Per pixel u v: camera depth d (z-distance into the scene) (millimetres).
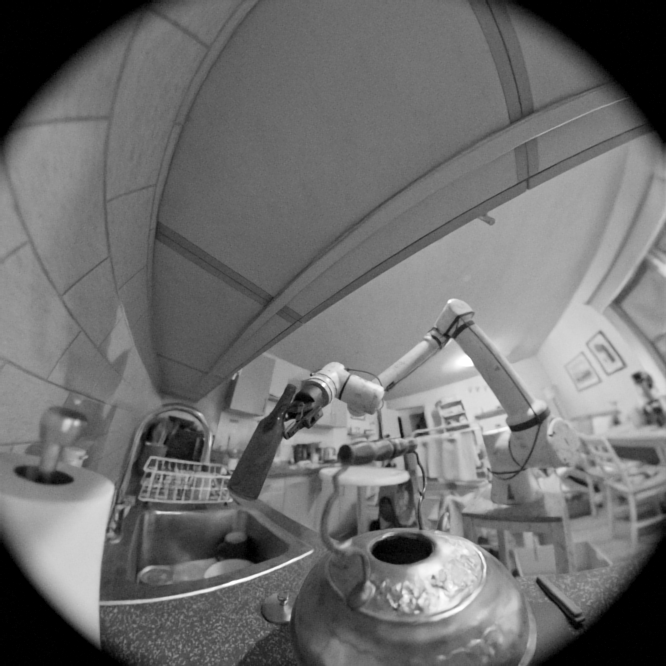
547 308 1392
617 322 651
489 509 333
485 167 109
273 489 1105
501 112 59
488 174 114
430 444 976
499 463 417
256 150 113
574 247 719
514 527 228
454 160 108
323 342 2088
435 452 931
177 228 168
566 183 413
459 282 1259
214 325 355
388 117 90
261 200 158
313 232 197
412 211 168
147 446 518
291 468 1413
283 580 163
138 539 174
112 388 221
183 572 188
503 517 268
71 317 82
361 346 2170
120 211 87
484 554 75
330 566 101
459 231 896
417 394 4309
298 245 211
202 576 199
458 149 102
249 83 61
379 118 92
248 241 201
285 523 391
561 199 502
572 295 1144
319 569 101
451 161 109
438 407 3516
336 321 1749
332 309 1598
